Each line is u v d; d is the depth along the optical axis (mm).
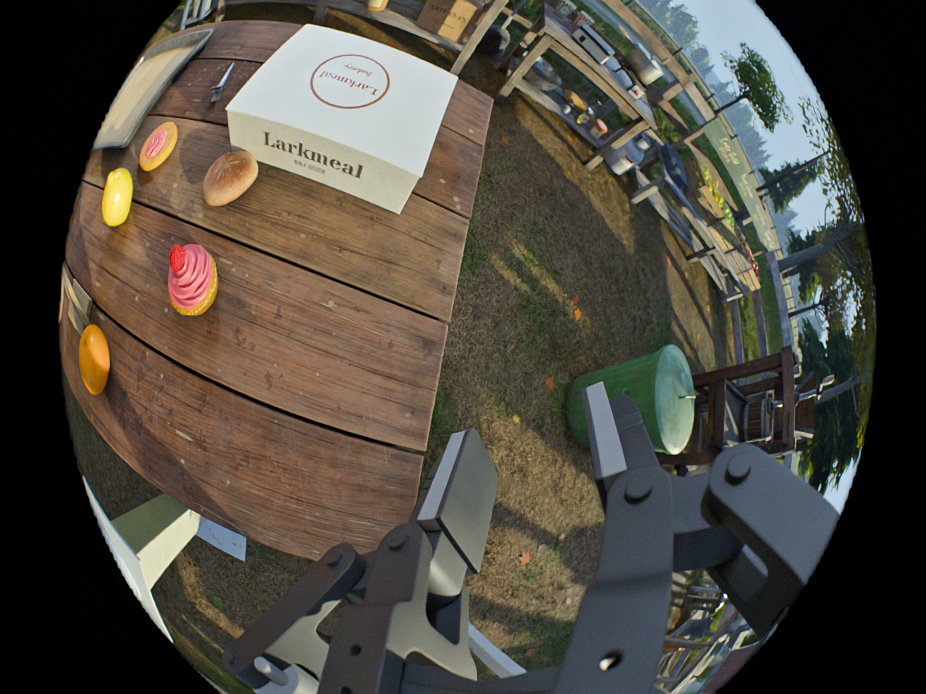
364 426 316
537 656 1228
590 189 2182
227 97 287
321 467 286
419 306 373
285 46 264
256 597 758
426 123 335
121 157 169
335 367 315
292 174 326
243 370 266
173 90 226
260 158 301
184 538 450
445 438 1291
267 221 304
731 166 2016
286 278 306
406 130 320
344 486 292
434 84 356
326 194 344
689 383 1237
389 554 59
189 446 217
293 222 319
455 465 83
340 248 341
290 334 298
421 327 368
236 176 262
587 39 1351
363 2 1368
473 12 1403
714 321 3050
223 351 258
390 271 364
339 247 341
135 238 203
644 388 1183
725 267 2747
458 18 1455
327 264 331
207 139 269
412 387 349
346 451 302
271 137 271
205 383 242
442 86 362
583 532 1536
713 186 2086
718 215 2200
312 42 283
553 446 1546
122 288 188
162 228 230
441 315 383
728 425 1483
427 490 85
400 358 350
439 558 62
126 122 155
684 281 2735
